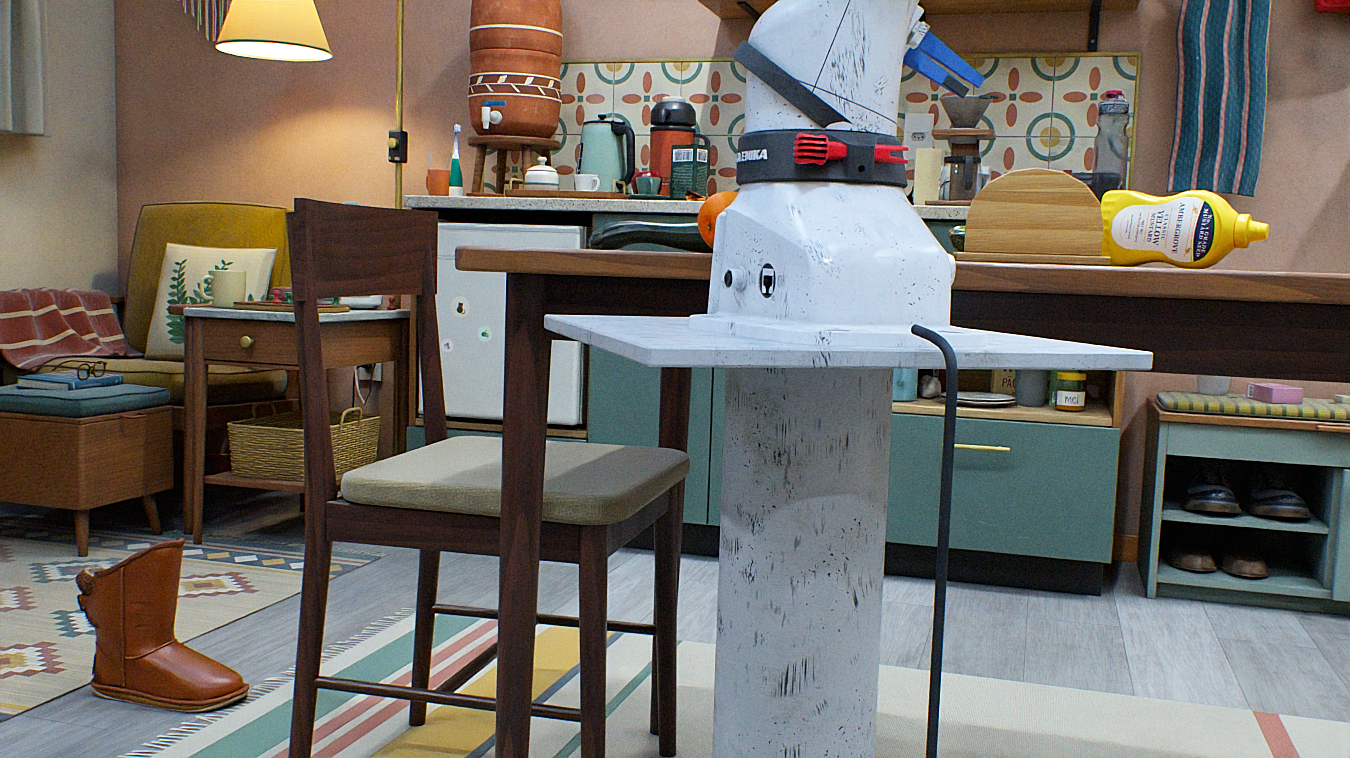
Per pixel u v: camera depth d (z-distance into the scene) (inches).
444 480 58.84
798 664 34.37
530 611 52.42
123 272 157.29
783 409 33.79
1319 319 42.90
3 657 85.38
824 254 30.71
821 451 33.73
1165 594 112.21
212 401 130.28
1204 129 117.34
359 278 66.90
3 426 113.10
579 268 47.97
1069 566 112.17
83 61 149.77
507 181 137.11
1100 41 121.98
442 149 143.15
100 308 143.40
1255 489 112.92
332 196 147.79
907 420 112.60
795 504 33.94
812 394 33.57
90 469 111.79
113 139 155.33
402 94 136.84
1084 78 122.34
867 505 34.50
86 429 111.03
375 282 68.49
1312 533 113.80
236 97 150.27
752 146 34.02
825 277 30.60
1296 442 106.91
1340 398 111.18
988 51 125.06
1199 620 105.00
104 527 124.76
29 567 108.78
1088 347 32.39
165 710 77.21
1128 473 124.97
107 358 138.17
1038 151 124.21
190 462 122.59
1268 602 109.80
